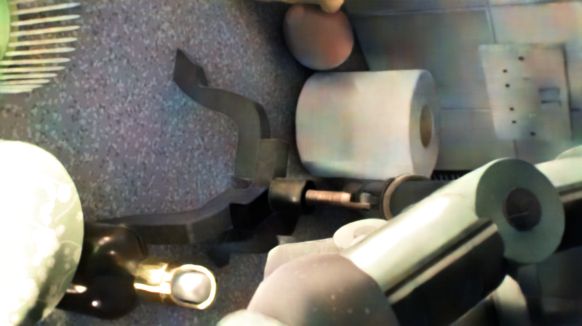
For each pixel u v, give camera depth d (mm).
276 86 596
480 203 82
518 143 795
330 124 609
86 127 397
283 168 422
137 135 438
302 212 401
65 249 280
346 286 72
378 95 593
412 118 583
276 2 592
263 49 575
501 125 766
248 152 425
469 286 79
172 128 469
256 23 563
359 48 760
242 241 471
